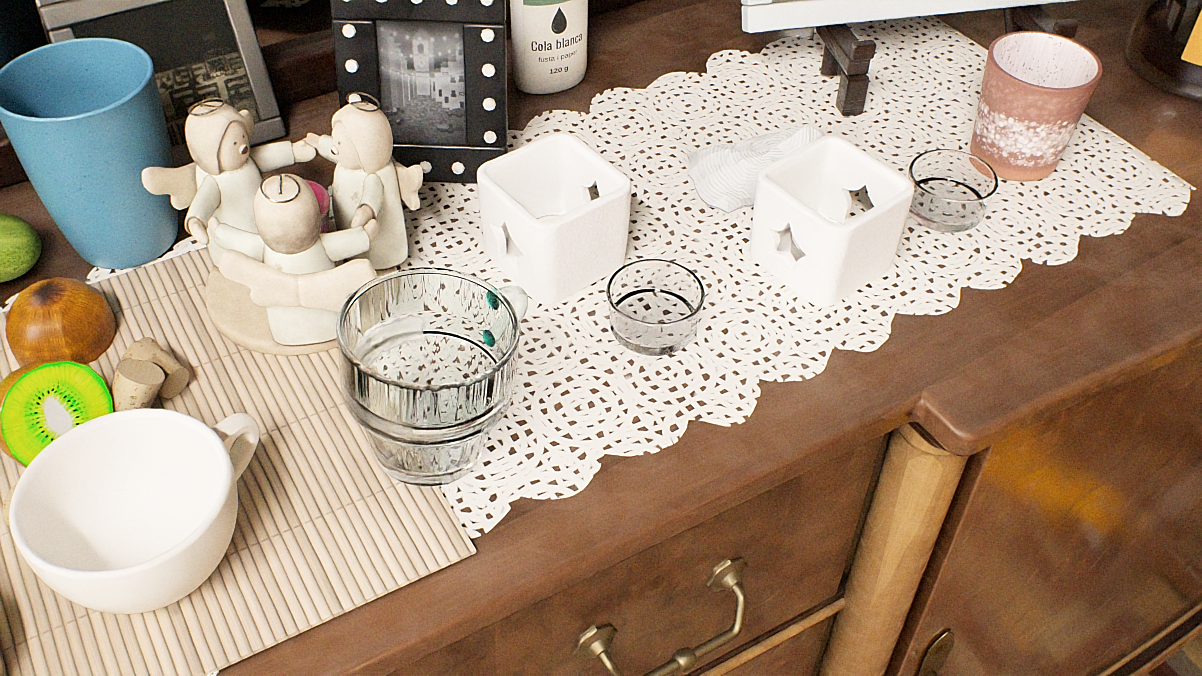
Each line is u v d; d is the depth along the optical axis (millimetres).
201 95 756
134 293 676
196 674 507
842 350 659
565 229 642
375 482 583
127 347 646
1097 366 654
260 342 639
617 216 666
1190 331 676
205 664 511
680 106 825
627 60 869
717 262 710
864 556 777
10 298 675
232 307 657
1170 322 680
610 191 680
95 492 548
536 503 580
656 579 662
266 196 568
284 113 813
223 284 670
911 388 639
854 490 723
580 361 649
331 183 758
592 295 686
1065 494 808
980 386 641
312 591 538
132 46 657
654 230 730
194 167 649
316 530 562
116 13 717
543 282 665
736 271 703
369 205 626
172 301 672
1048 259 716
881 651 837
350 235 609
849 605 819
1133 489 873
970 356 658
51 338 619
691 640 740
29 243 675
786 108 828
